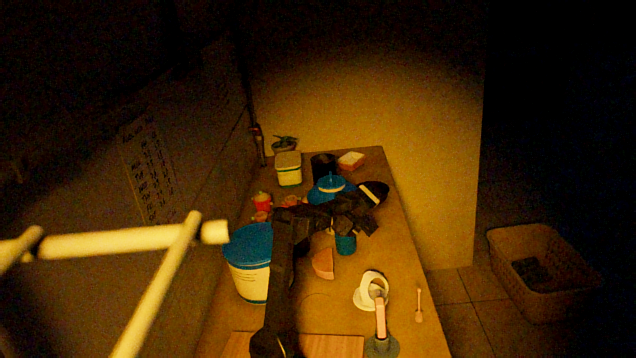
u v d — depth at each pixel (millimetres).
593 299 2106
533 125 4560
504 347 2075
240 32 1961
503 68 4488
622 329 2099
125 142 866
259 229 1296
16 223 565
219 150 1541
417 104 2140
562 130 4365
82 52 753
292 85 2080
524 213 3089
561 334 2109
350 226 1135
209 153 1420
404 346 1057
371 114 2158
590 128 4340
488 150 4109
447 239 2529
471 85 2102
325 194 1434
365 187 1106
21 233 571
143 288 886
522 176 3584
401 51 2018
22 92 599
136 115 931
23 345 556
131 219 865
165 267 231
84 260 700
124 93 834
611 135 4139
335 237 1393
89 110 756
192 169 1244
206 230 284
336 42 1991
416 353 1034
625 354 1973
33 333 575
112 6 875
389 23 1958
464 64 2053
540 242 2569
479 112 2167
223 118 1638
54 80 670
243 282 1202
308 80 2070
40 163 620
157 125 1027
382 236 1485
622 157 3710
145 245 286
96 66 793
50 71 663
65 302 644
